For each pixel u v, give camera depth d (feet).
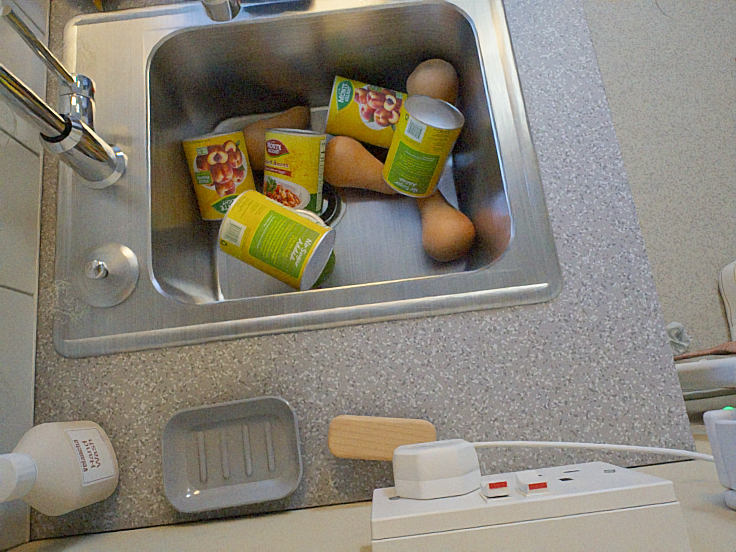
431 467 0.912
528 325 1.671
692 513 1.018
